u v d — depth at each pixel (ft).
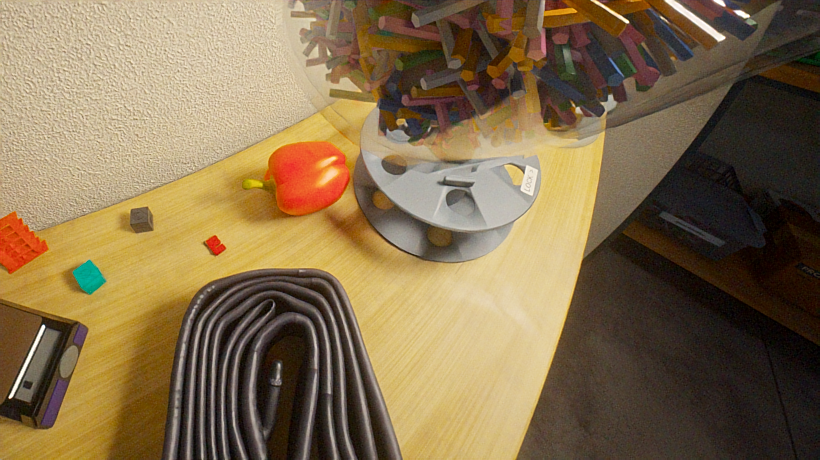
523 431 0.247
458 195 0.789
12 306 0.434
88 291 0.557
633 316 1.274
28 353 0.352
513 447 0.230
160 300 0.582
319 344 0.432
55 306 0.510
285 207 0.766
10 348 0.349
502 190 0.643
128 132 0.946
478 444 0.249
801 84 0.634
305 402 0.296
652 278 1.457
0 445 0.226
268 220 0.853
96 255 0.682
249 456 0.242
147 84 0.948
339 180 0.815
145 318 0.529
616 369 1.022
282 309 0.535
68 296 0.544
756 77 0.852
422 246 0.694
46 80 0.744
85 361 0.405
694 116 0.976
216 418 0.277
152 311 0.550
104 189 0.935
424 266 0.639
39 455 0.231
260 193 0.961
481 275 0.571
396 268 0.651
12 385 0.291
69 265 0.632
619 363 1.045
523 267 0.553
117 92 0.891
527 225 0.668
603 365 1.079
